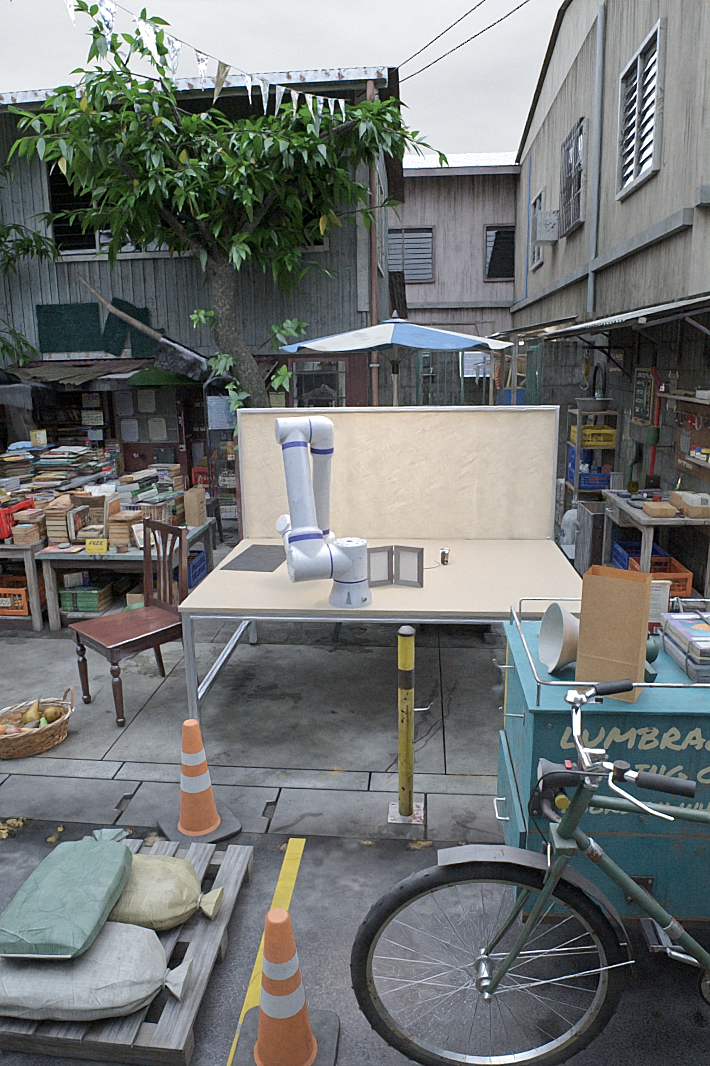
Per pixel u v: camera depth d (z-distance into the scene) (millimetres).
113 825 2845
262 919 2349
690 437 4962
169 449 8569
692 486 4973
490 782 3106
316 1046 1865
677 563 4887
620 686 1728
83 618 4977
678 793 1316
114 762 3303
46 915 1961
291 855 2661
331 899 2436
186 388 8138
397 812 2901
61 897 2025
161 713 3768
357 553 3200
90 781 3151
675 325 5301
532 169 13216
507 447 4285
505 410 4235
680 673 1974
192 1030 1873
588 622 1835
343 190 6633
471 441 4291
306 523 3191
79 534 4906
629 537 5567
